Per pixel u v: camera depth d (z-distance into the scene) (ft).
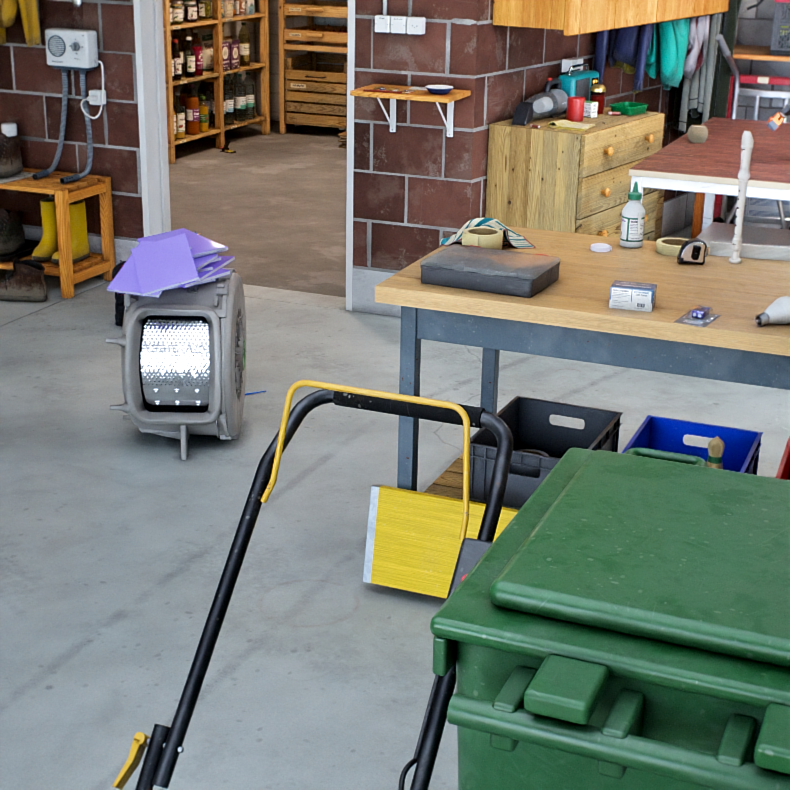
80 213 20.030
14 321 18.563
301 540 12.448
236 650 10.626
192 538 12.447
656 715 4.249
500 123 18.240
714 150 18.348
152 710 9.834
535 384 16.560
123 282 13.586
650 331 10.088
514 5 17.510
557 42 19.305
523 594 4.418
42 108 20.267
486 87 17.949
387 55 18.025
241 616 11.125
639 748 4.002
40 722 9.674
